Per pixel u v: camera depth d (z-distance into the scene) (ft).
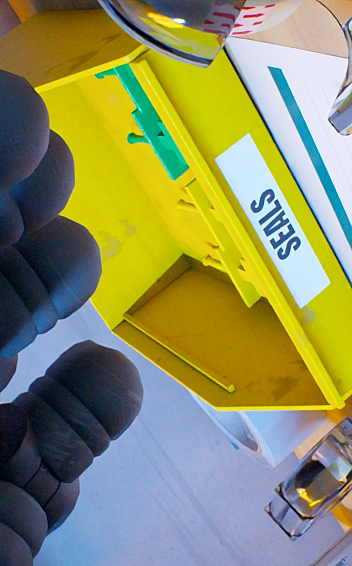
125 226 1.940
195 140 1.240
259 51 1.164
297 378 1.541
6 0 1.897
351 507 2.359
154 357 1.815
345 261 1.381
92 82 1.740
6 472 0.407
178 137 1.213
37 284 0.407
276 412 1.896
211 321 1.815
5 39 1.703
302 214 1.340
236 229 1.273
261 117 1.291
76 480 0.444
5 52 1.600
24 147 0.293
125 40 1.237
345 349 1.431
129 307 1.988
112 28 1.332
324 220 1.346
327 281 1.384
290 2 0.743
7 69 1.475
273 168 1.301
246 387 1.592
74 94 1.827
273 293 1.323
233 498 2.443
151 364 2.243
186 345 1.792
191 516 2.397
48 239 0.412
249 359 1.652
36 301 0.408
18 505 0.403
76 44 1.366
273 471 2.480
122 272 1.962
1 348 0.408
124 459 2.270
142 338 1.894
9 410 0.432
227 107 1.249
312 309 1.386
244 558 2.508
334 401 1.420
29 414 0.426
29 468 0.414
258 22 0.764
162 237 1.983
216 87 1.235
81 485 2.235
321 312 1.395
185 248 1.974
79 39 1.383
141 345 1.875
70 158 0.375
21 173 0.300
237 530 2.474
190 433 2.337
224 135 1.257
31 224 0.369
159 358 1.803
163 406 2.284
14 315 0.404
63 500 0.430
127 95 1.626
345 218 1.284
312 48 1.058
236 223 1.270
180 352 1.757
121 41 1.244
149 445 2.292
